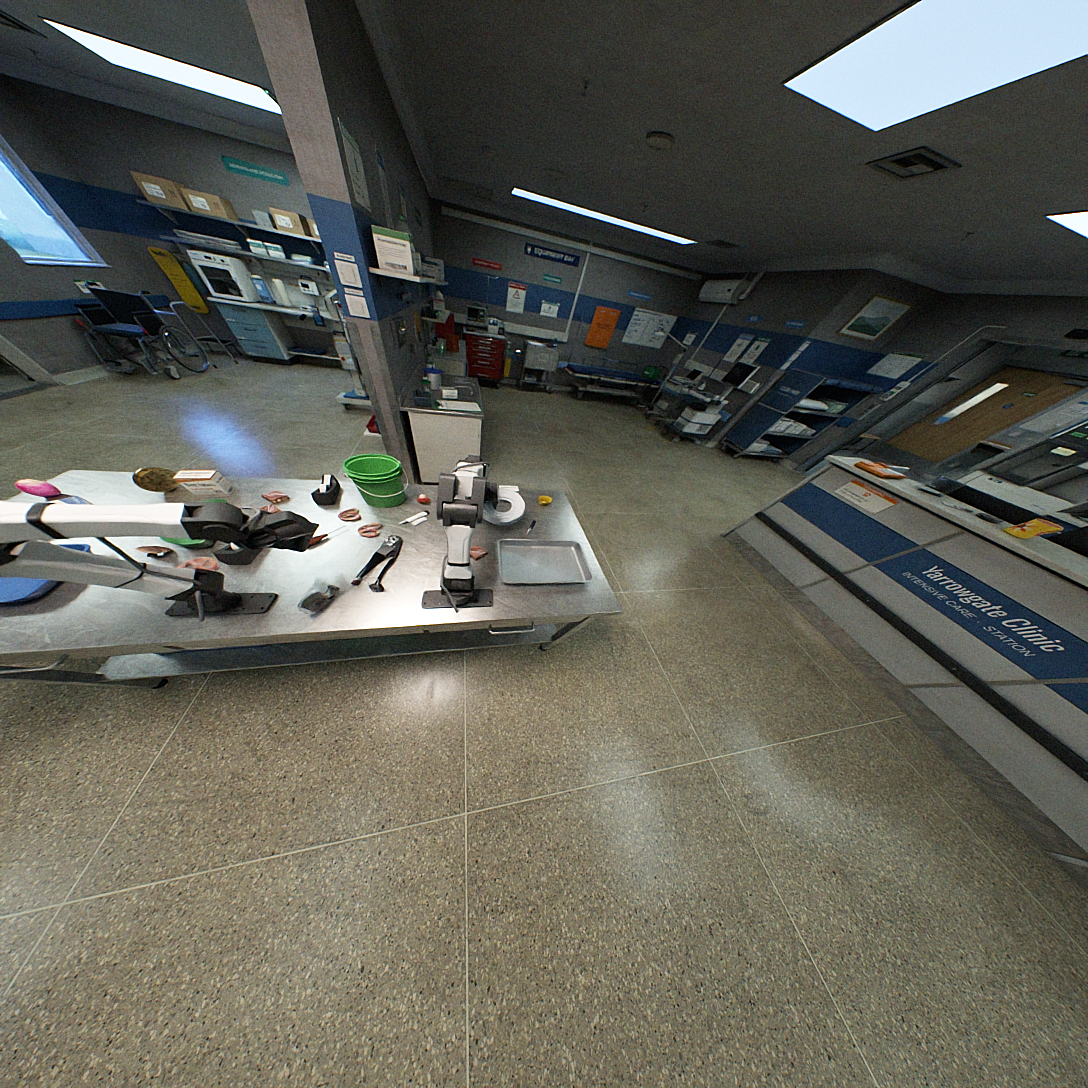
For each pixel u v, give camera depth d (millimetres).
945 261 2559
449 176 3038
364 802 980
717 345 4463
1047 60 897
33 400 2539
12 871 775
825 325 3209
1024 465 2626
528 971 785
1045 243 1938
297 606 683
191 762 987
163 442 2372
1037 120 1104
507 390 5338
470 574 655
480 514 534
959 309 2972
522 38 1217
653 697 1412
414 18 1230
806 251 3039
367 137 1208
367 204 1193
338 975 737
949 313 3033
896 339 3405
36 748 954
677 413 5304
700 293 4544
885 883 1034
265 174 3086
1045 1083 781
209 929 757
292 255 3503
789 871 1018
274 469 2334
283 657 1072
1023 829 1234
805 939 906
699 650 1663
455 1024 713
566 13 1073
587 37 1151
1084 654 1098
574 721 1274
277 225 3277
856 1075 746
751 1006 799
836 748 1366
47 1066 608
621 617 1754
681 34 1061
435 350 3022
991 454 4522
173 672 981
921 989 868
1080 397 3955
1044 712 1174
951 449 5061
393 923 808
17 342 2545
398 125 1806
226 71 1938
